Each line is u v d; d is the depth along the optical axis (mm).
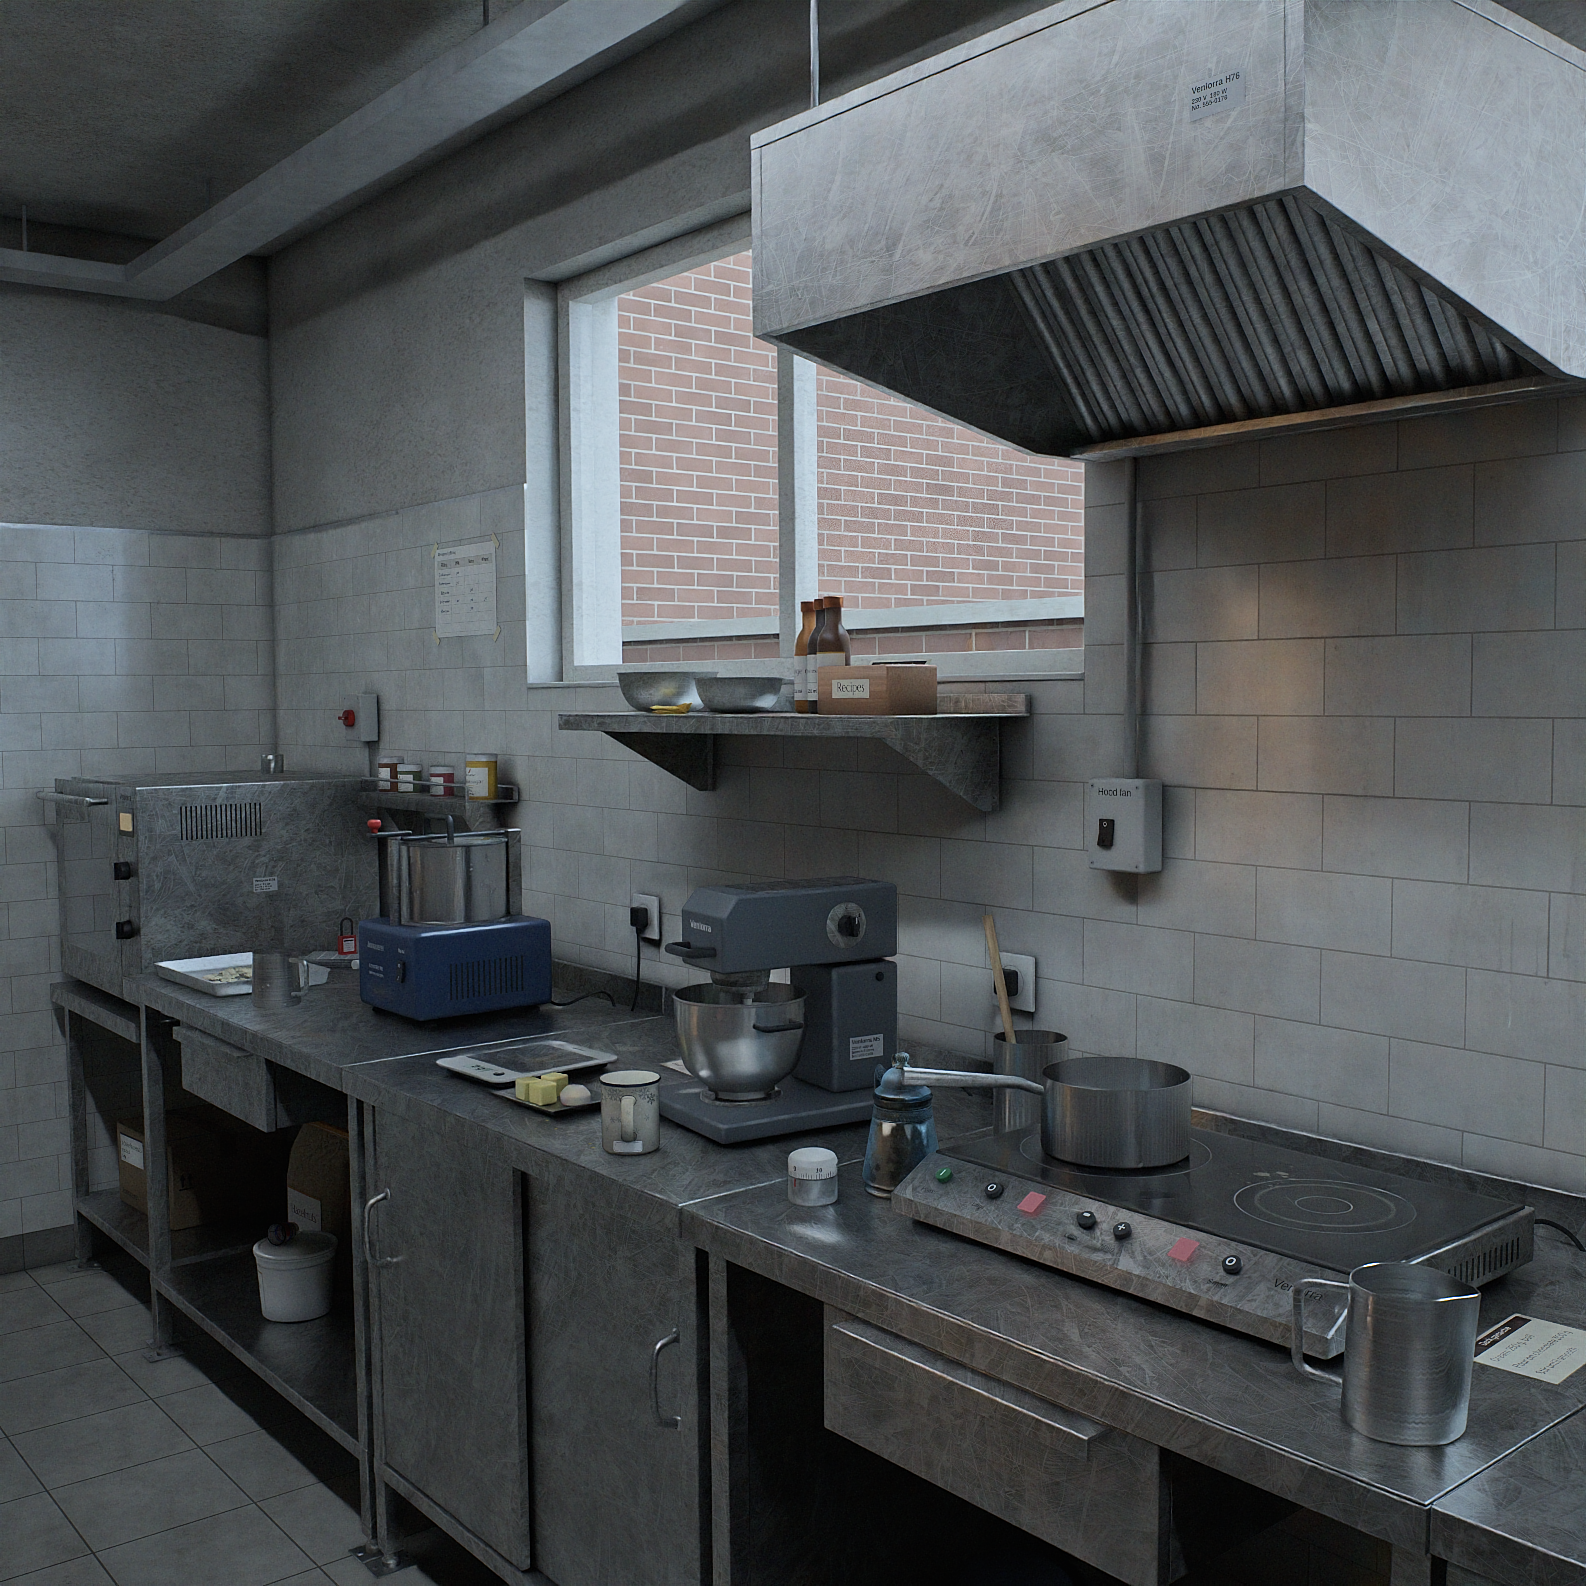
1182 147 1465
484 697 3780
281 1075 3125
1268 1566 2208
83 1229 4366
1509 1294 1698
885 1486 2304
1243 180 1417
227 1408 3510
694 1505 2095
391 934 3177
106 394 4412
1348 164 1412
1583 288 1698
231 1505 3082
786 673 3067
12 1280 4286
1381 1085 2047
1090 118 1544
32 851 4338
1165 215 1483
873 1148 2067
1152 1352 1563
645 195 3206
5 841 4293
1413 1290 1439
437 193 3866
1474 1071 1950
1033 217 1605
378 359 4144
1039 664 2579
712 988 2518
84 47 3129
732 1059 2345
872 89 1774
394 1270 2765
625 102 3245
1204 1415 1424
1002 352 2200
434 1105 2540
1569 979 1856
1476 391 1825
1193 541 2232
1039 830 2474
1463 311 1571
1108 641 2355
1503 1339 1575
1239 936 2203
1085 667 2390
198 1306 3570
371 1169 2807
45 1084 4383
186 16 2996
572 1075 2732
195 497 4579
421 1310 2692
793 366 3015
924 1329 1696
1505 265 1591
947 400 2139
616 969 3399
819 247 1854
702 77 3046
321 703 4492
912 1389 1724
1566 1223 1849
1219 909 2227
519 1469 2462
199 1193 4115
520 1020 3199
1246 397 2081
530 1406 2468
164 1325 3779
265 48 3154
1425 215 1494
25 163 3806
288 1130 4819
